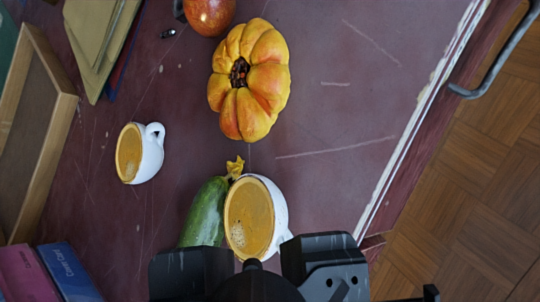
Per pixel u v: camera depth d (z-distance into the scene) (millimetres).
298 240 171
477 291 839
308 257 155
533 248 794
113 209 522
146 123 490
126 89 533
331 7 319
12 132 807
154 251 450
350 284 148
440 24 260
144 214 472
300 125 327
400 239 953
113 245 512
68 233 605
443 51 257
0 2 943
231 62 351
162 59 481
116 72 544
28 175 727
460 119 892
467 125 882
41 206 672
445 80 381
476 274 843
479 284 838
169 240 433
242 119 325
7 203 776
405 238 946
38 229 683
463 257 860
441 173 907
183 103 443
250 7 384
